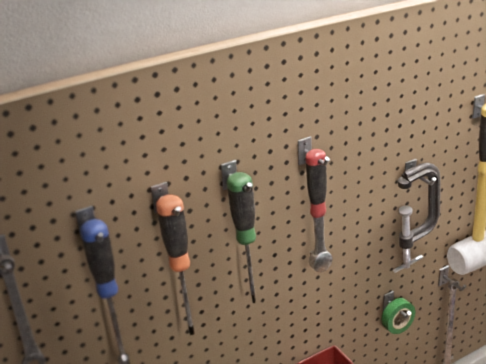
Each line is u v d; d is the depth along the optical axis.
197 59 0.941
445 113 1.258
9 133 0.838
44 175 0.888
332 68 1.075
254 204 1.048
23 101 0.832
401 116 1.200
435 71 1.199
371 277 1.338
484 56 1.251
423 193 1.317
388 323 1.358
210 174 1.033
